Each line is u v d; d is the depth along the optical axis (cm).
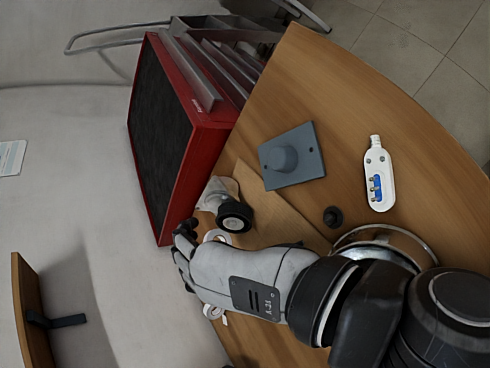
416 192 17.8
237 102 48.2
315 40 23.9
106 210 66.3
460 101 62.8
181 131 43.6
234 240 42.4
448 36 58.4
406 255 16.2
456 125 66.5
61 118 79.5
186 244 18.7
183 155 43.7
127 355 42.4
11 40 54.9
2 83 66.5
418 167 17.4
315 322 10.6
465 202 14.0
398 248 16.9
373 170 19.8
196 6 100.2
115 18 83.4
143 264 61.5
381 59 87.4
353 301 9.2
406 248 16.8
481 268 12.6
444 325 5.7
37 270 42.6
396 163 19.1
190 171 44.7
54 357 31.8
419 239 17.4
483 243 12.6
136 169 80.3
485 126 56.1
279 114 30.6
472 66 54.3
